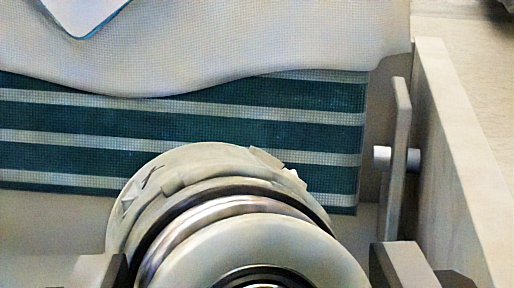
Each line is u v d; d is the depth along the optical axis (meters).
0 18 0.534
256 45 0.529
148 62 0.536
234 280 0.153
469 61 1.107
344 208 0.554
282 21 0.525
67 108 0.548
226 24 0.527
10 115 0.551
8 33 0.536
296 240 0.153
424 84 0.577
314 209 0.186
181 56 0.534
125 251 0.184
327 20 0.522
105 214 0.639
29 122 0.552
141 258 0.171
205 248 0.150
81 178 0.559
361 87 0.535
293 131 0.543
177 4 0.526
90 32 0.520
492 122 0.900
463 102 0.524
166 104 0.544
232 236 0.151
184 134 0.548
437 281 0.141
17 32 0.536
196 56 0.533
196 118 0.545
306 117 0.541
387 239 0.571
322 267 0.154
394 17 0.531
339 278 0.154
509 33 1.253
